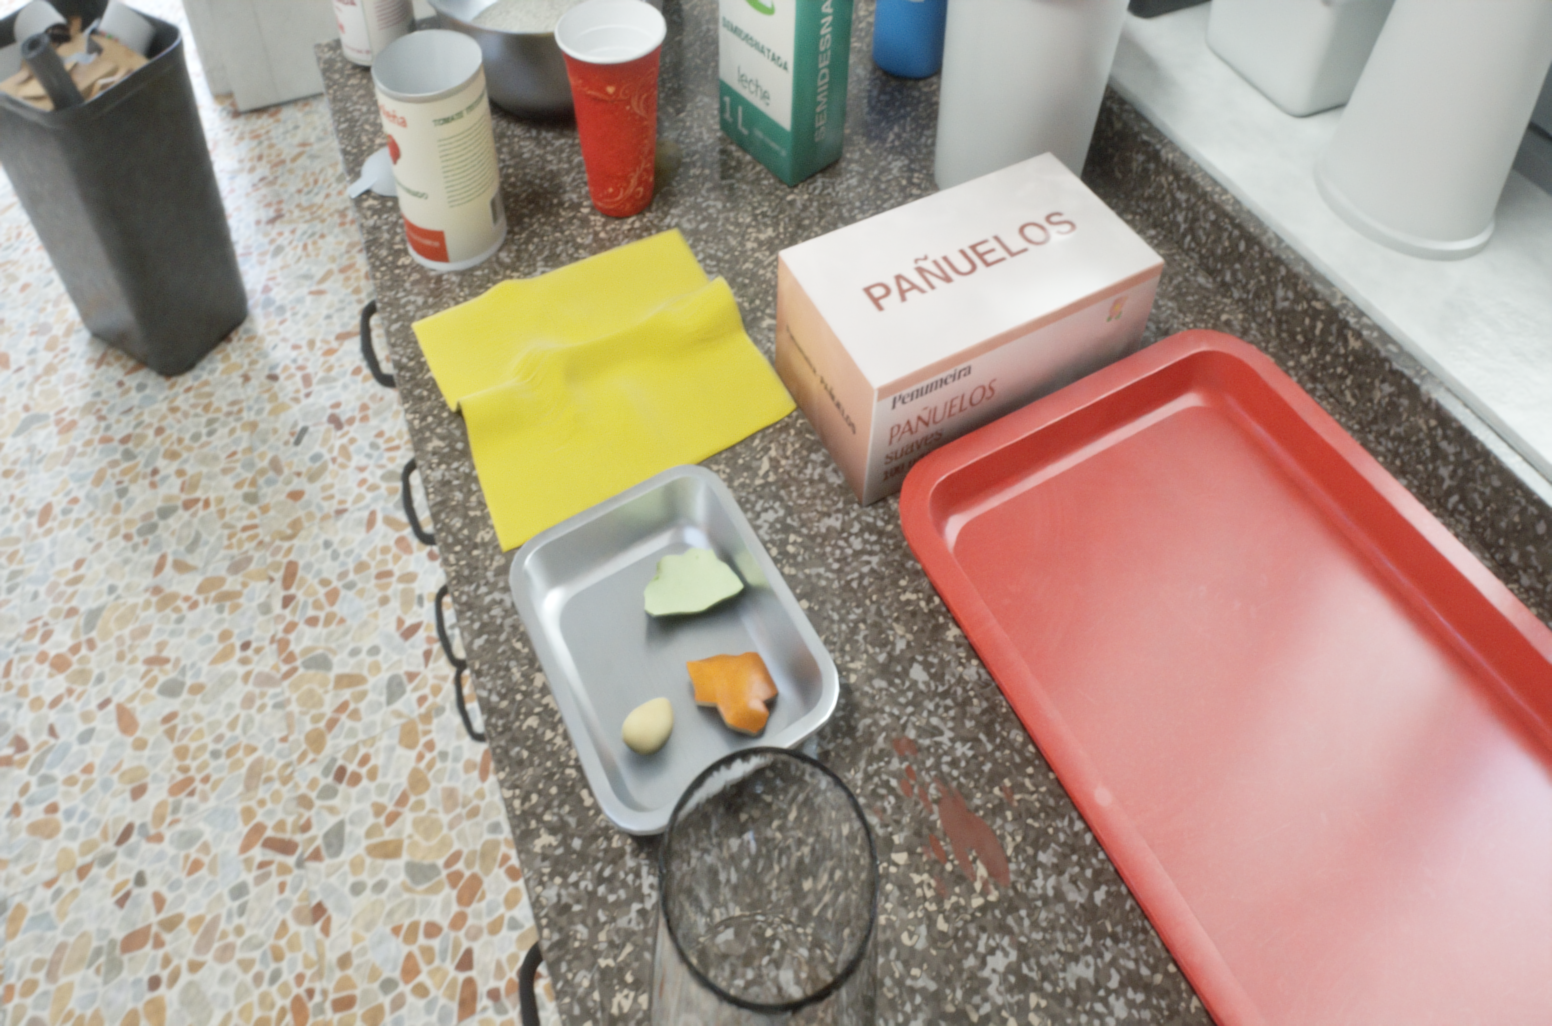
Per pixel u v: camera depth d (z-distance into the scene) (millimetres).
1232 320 701
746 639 532
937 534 543
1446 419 584
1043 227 629
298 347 2072
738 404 640
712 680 501
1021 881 459
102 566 1727
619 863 462
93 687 1584
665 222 757
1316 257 664
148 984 1317
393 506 1821
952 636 539
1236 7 784
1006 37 670
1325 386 658
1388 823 474
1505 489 560
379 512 1812
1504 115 611
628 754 491
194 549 1754
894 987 431
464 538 573
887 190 788
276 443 1909
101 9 1893
